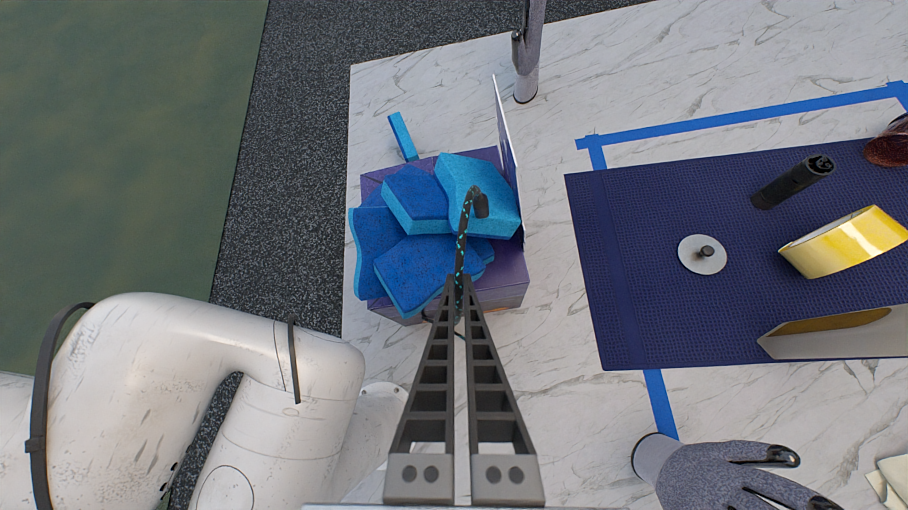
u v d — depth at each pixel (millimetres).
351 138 700
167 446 210
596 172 578
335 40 1897
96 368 189
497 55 708
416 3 1885
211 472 218
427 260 321
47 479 175
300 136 1696
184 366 210
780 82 578
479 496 92
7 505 170
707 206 527
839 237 397
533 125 635
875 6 596
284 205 1567
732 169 539
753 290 476
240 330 225
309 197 1558
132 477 195
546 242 554
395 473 97
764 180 525
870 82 551
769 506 250
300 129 1712
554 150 609
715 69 608
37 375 181
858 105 542
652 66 634
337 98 1741
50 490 175
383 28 1862
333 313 1344
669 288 496
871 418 410
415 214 294
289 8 2070
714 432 431
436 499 92
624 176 567
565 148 606
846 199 496
